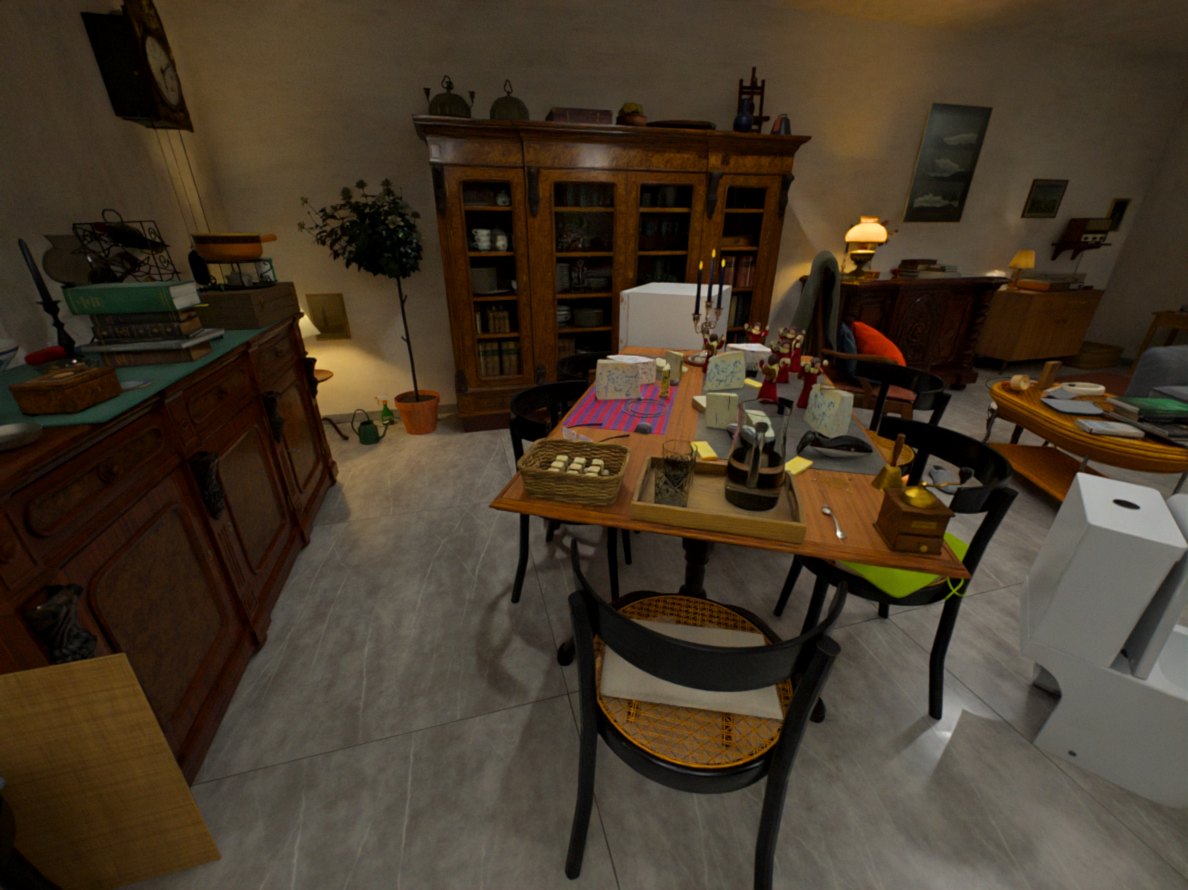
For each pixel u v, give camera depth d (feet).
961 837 3.595
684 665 2.224
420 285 10.727
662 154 9.558
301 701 4.653
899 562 2.787
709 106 10.843
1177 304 14.837
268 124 8.948
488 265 10.840
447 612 5.736
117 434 3.499
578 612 2.504
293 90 8.852
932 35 11.531
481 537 7.143
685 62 10.366
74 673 2.747
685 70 10.427
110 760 2.990
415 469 9.195
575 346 12.145
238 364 5.516
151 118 6.534
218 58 8.420
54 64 5.454
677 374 6.043
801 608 5.781
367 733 4.354
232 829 3.657
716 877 3.377
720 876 3.382
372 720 4.470
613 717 2.919
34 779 2.902
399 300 10.735
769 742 2.786
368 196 9.060
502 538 7.118
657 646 2.234
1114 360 15.735
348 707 4.593
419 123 8.194
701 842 3.570
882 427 4.866
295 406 7.244
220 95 8.616
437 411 10.902
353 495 8.293
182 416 4.202
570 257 11.247
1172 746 3.580
